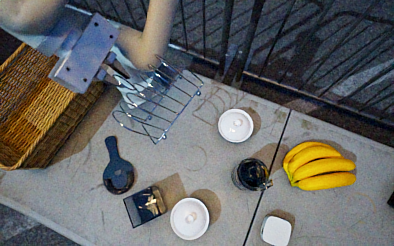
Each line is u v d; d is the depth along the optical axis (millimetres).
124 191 669
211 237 641
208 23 1723
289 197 663
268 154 700
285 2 1754
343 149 697
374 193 658
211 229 646
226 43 1235
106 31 400
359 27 1671
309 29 1679
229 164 695
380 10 1705
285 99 1532
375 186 663
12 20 275
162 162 704
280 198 663
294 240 631
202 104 753
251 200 664
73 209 674
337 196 659
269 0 1764
